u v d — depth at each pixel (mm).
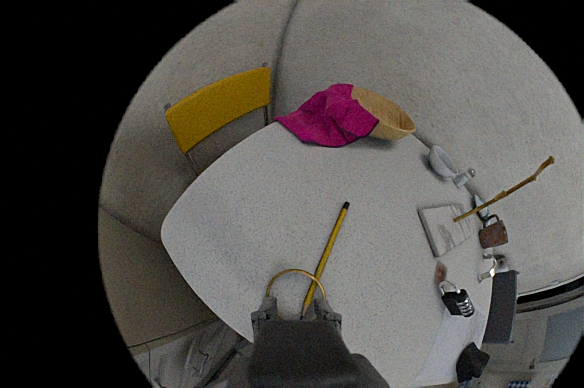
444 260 253
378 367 140
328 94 201
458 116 290
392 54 214
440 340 187
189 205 118
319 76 357
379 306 175
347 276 175
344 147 256
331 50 246
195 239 113
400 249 219
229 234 137
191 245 108
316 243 176
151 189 152
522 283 561
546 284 357
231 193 151
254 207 160
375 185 247
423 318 192
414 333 177
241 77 183
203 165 392
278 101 506
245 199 158
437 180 353
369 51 226
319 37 195
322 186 207
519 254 467
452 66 163
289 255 159
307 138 216
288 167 197
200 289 98
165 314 103
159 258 209
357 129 225
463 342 205
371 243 204
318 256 171
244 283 127
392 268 203
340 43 215
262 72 224
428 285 217
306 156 216
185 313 188
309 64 312
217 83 135
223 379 94
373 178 252
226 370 368
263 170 180
